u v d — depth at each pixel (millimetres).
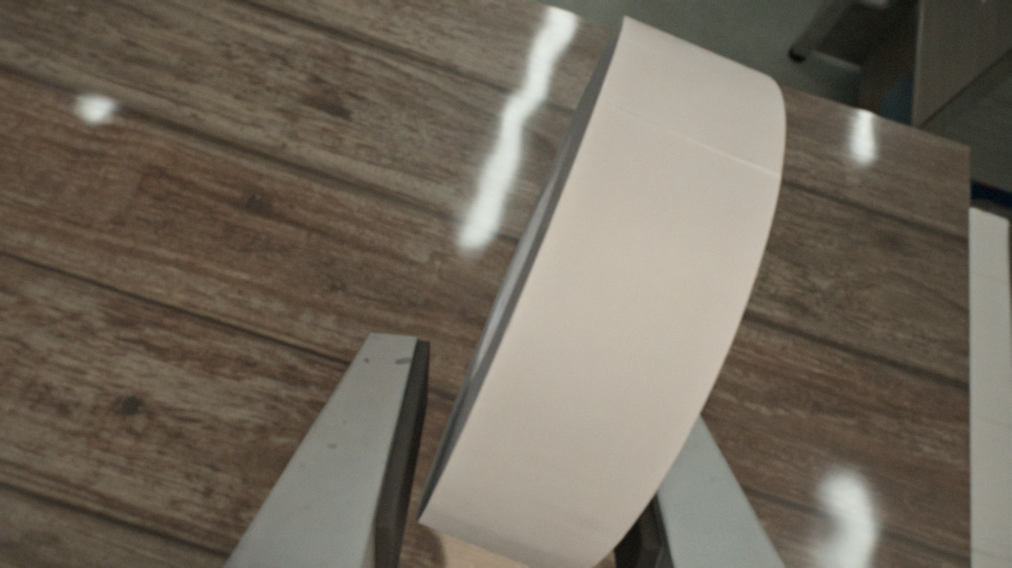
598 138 62
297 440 345
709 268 60
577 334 60
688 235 60
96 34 421
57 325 350
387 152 418
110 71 412
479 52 458
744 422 383
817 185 455
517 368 60
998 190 1559
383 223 399
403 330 375
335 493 69
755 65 1674
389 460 76
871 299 426
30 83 401
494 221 410
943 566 367
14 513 314
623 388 60
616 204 60
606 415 61
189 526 323
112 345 350
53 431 330
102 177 385
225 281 371
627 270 60
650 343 60
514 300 66
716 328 60
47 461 325
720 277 60
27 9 420
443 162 420
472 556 335
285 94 423
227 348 357
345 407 81
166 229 378
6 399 333
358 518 66
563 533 69
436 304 384
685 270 60
